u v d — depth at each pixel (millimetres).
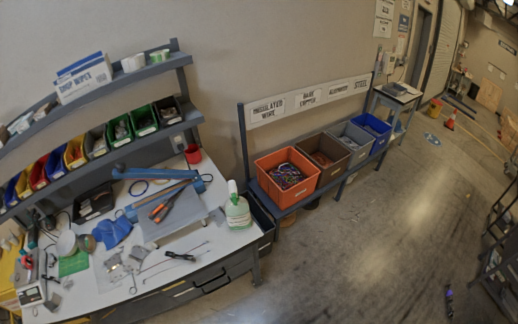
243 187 1897
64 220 890
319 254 1623
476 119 3340
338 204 1981
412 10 1591
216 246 808
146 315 1109
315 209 1963
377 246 1596
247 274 1544
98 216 921
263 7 979
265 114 1407
